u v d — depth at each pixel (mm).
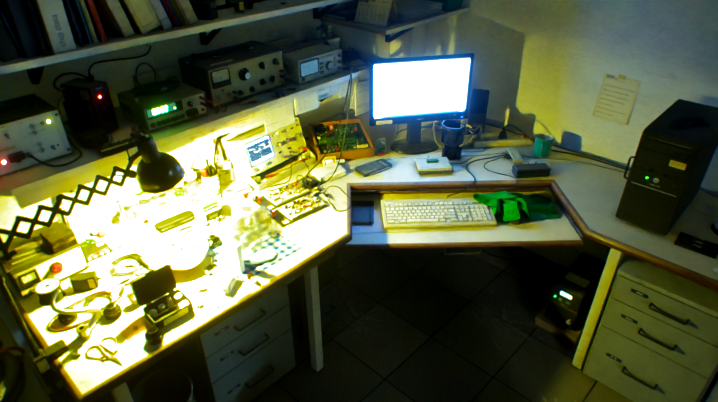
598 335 2044
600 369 2104
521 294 2658
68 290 1608
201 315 1510
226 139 2249
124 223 1924
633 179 1805
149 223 1922
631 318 1910
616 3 2063
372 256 2939
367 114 2806
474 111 2509
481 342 2384
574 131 2401
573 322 2322
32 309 1538
